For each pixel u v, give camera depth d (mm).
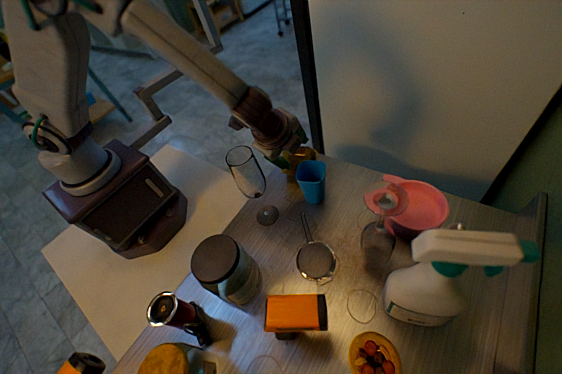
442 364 387
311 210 607
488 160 663
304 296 348
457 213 531
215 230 675
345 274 498
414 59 584
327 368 411
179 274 614
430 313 353
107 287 631
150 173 610
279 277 520
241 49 3258
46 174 2323
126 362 476
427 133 705
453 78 568
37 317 1425
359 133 845
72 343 1294
